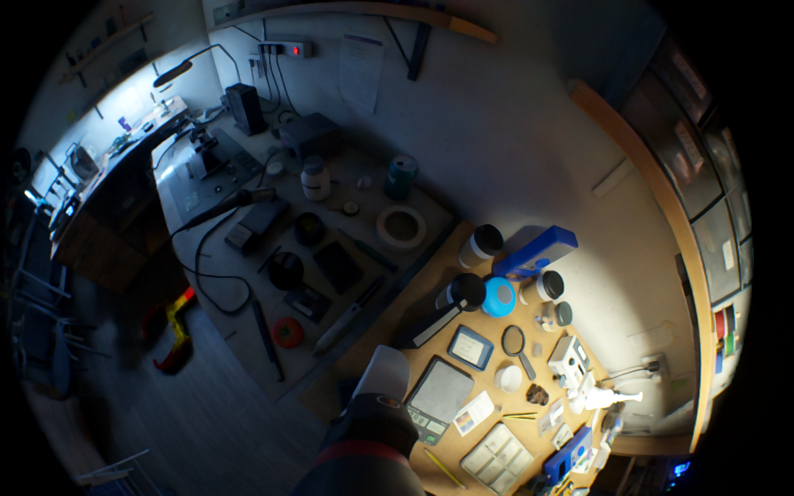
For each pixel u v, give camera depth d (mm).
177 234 414
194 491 421
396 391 204
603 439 233
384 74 373
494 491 218
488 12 147
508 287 377
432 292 413
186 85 765
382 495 64
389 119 470
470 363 356
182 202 452
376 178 549
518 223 416
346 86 464
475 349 368
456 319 394
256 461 678
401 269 448
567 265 365
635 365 253
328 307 395
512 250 477
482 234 355
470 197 474
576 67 126
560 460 208
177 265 1070
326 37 356
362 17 268
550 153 263
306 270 423
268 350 341
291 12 178
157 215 1114
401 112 431
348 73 424
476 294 308
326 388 317
